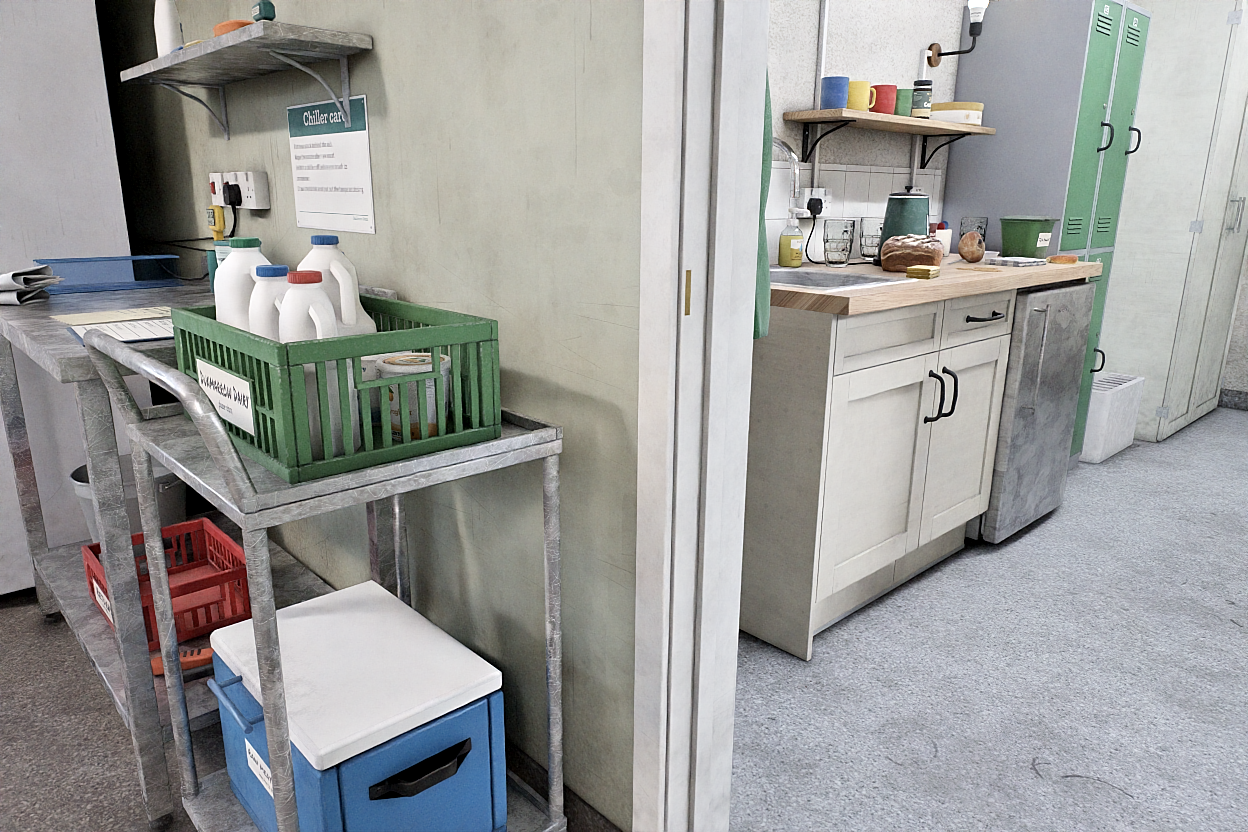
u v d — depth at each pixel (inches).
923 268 87.33
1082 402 137.35
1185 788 65.12
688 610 48.26
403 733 45.81
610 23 43.14
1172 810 62.76
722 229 43.07
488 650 63.76
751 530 84.56
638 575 48.14
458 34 52.99
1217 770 67.21
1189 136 144.89
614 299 46.54
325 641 52.39
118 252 90.56
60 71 84.02
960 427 96.29
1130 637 87.37
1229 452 151.37
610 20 43.11
